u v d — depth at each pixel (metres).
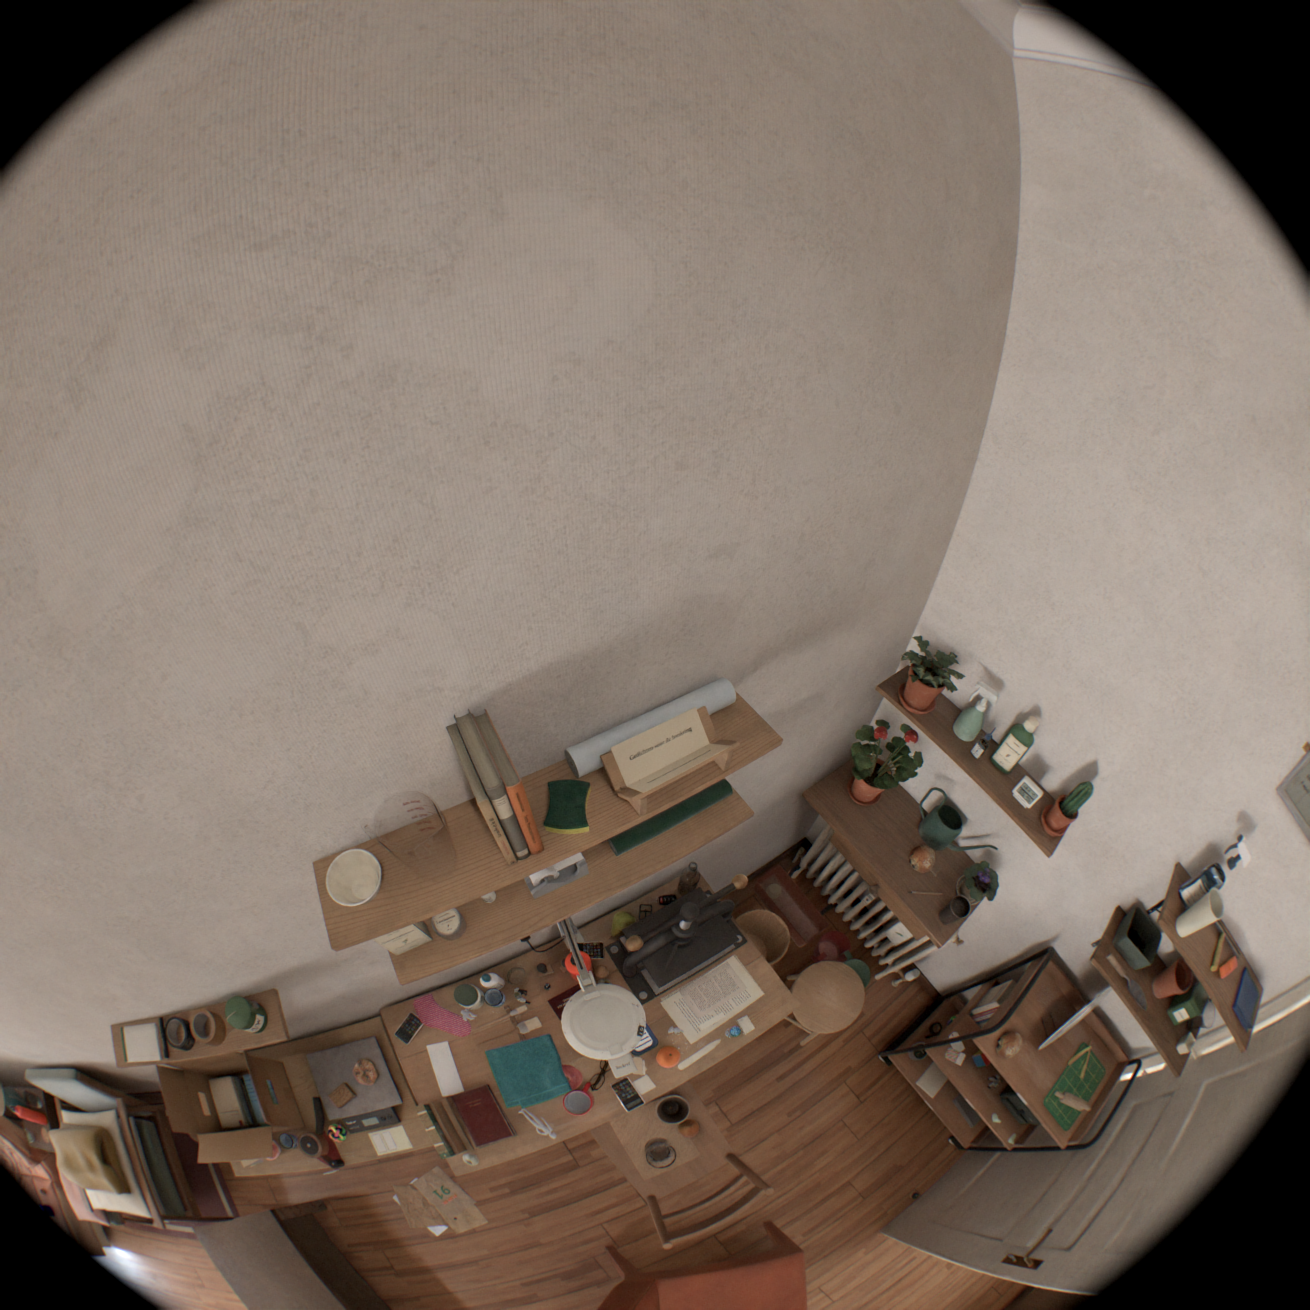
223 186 0.163
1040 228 0.491
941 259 0.541
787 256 0.457
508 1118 0.991
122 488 0.274
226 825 0.559
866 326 0.583
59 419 0.191
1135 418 0.552
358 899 0.649
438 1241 0.928
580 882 0.971
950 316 0.641
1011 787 1.110
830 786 1.702
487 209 0.302
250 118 0.125
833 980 1.540
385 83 0.162
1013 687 1.132
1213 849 0.528
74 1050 0.571
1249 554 0.381
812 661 1.137
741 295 0.475
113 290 0.160
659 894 1.555
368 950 0.977
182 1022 0.713
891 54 0.214
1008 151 0.375
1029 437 0.835
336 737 0.588
